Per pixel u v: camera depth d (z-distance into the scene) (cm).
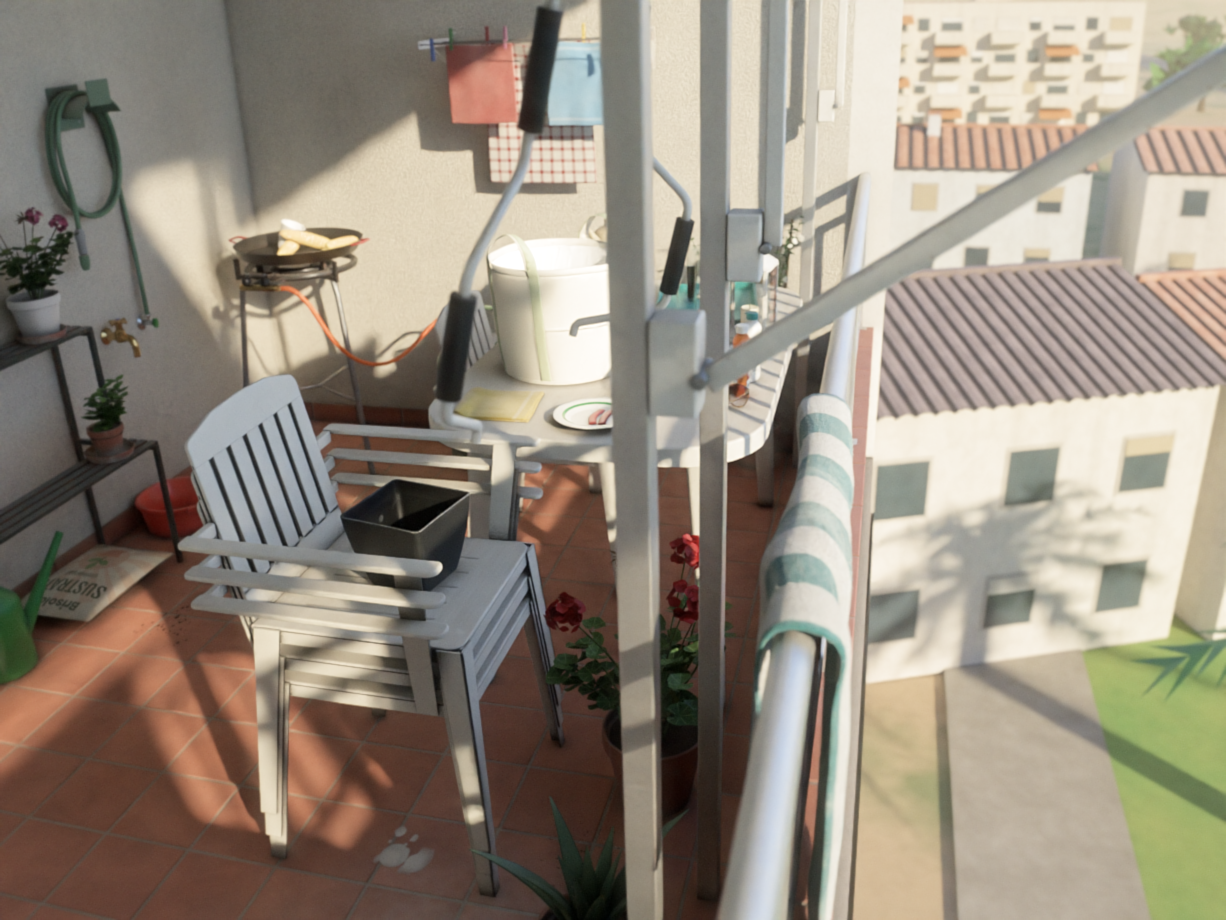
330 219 415.3
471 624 199.3
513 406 249.7
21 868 217.9
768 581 115.3
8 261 281.4
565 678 215.7
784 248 357.8
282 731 208.0
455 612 203.4
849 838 221.0
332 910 206.7
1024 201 92.5
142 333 361.2
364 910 206.6
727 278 156.5
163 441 376.5
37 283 296.3
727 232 153.8
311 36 388.1
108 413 308.0
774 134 148.1
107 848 223.2
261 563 206.8
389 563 178.5
